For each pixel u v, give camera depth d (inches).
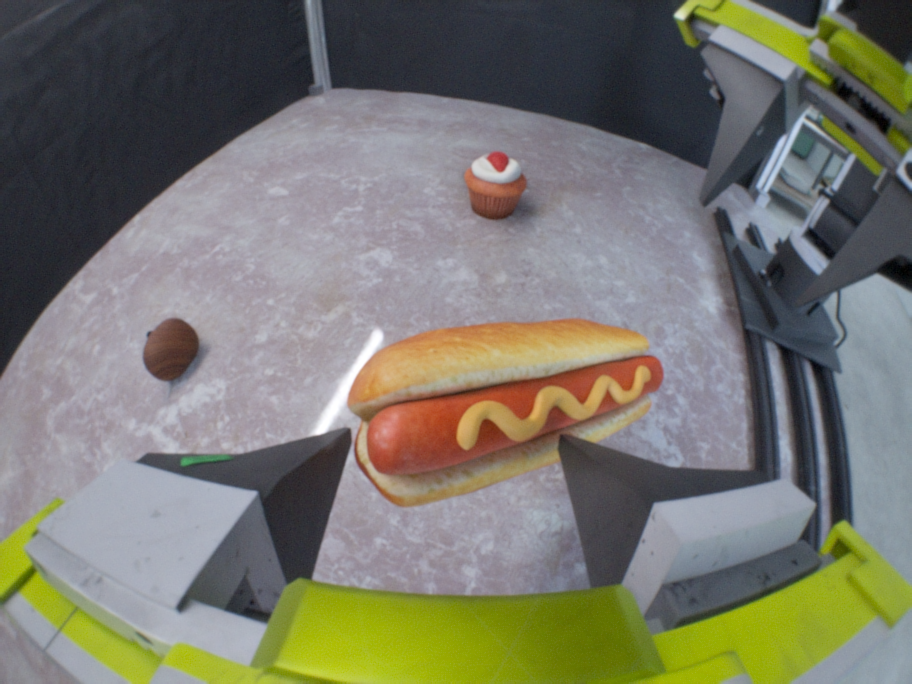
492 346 4.30
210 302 13.77
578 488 3.69
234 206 17.99
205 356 12.20
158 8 11.76
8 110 6.54
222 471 2.53
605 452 3.59
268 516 2.31
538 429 4.09
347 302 13.80
